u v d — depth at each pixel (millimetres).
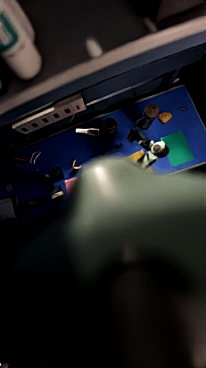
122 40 188
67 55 199
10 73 213
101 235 53
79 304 52
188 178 72
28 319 55
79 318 52
